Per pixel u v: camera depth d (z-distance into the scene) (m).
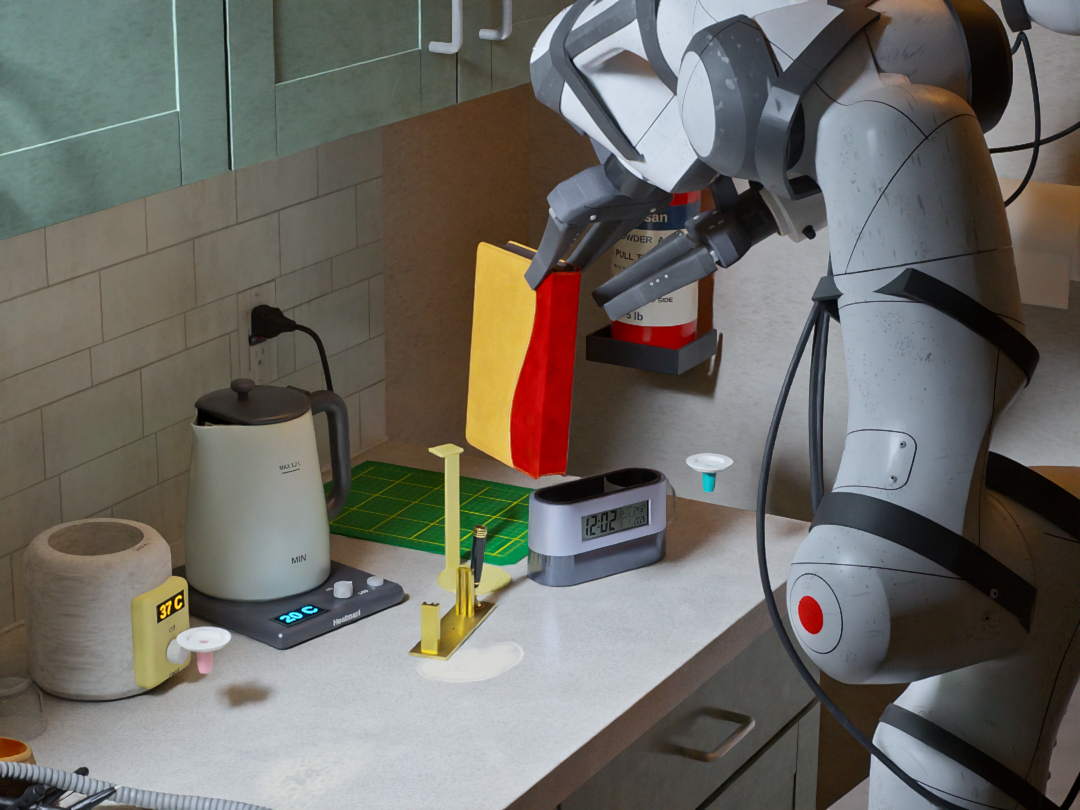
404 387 2.819
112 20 1.748
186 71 1.832
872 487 1.380
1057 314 2.701
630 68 1.838
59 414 2.258
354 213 2.656
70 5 1.705
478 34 2.212
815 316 1.447
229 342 2.484
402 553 2.440
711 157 1.476
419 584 2.359
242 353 2.506
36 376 2.220
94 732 2.030
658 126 1.842
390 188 2.722
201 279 2.423
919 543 1.356
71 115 1.725
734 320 2.914
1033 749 1.432
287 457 2.235
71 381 2.266
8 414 2.193
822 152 1.432
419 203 2.783
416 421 2.857
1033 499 1.409
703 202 2.891
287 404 2.249
